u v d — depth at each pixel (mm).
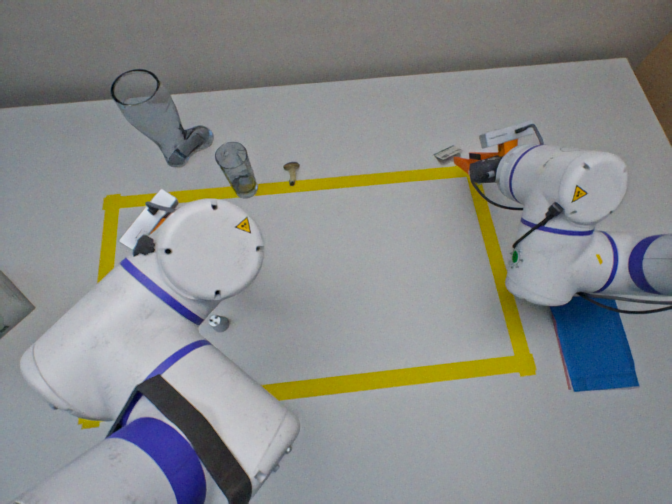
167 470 243
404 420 695
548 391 715
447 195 864
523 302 776
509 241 824
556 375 725
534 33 952
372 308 769
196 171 882
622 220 844
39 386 297
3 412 695
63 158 892
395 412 700
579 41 990
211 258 343
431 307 771
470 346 744
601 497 654
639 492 657
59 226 829
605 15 924
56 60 889
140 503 222
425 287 786
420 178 879
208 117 938
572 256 528
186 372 308
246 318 760
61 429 686
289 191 864
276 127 928
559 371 728
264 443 289
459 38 944
